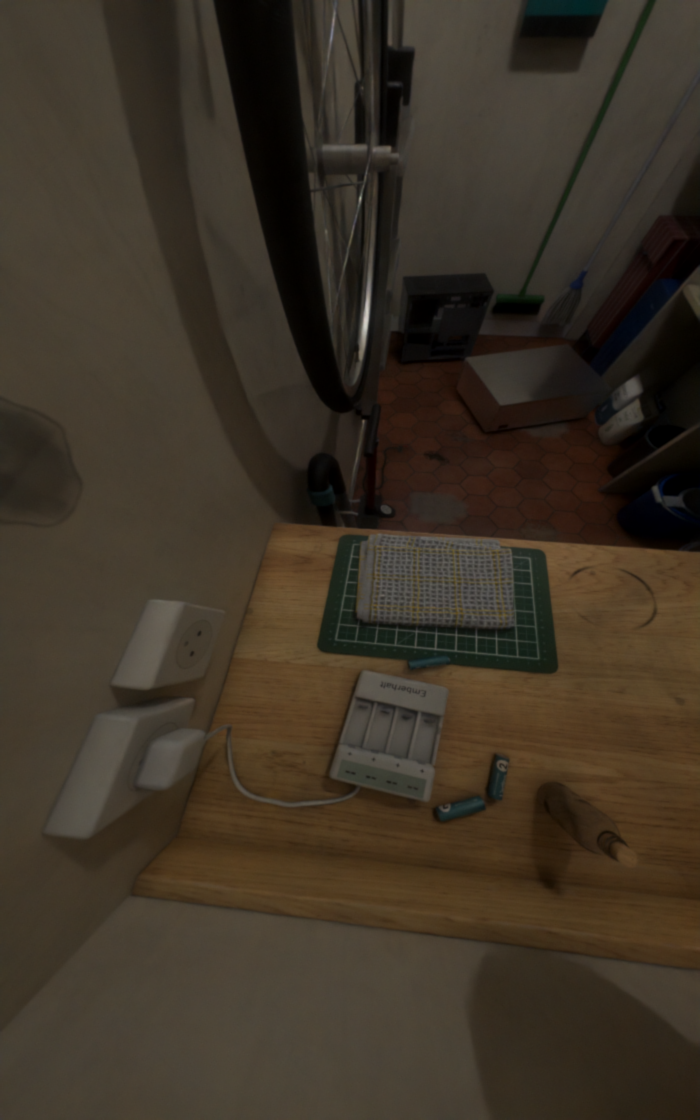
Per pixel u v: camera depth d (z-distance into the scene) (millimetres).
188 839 325
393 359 2039
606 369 1754
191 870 284
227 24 164
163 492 246
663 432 1435
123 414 201
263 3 158
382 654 404
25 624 160
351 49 583
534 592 438
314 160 348
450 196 1510
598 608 429
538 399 1535
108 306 181
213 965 219
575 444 1701
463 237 1656
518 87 1204
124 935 235
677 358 1512
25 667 163
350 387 553
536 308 1910
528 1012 207
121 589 218
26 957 184
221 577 357
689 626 417
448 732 367
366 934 252
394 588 423
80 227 161
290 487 566
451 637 412
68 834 181
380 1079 169
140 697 251
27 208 138
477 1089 169
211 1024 186
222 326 295
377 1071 172
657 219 1474
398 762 330
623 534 1456
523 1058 183
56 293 154
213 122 247
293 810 337
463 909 268
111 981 204
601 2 1006
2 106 126
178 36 204
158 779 208
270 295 385
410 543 457
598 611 427
